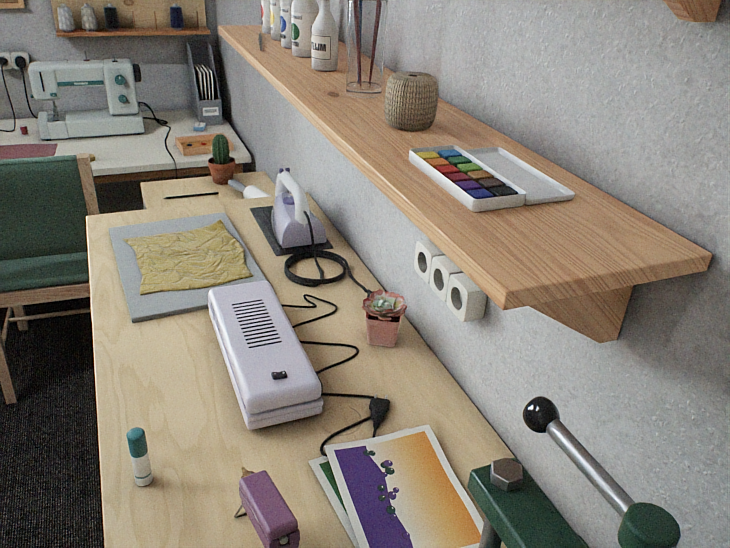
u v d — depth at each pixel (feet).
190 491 3.066
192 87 9.467
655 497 2.465
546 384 3.027
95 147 8.261
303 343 4.132
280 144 7.046
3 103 8.961
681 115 2.090
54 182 6.490
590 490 2.836
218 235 5.248
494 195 2.279
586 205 2.324
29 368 8.176
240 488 2.715
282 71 3.882
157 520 2.915
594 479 1.701
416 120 2.935
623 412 2.561
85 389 7.888
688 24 2.014
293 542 2.524
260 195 6.358
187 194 6.676
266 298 4.121
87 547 6.003
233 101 9.200
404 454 3.289
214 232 5.297
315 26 3.811
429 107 2.929
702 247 2.091
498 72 3.008
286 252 5.162
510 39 2.884
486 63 3.090
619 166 2.380
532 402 1.910
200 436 3.379
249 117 8.345
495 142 2.902
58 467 6.810
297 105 3.391
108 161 7.861
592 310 2.363
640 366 2.435
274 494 2.631
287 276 4.822
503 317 3.293
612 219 2.228
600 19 2.358
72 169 6.485
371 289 4.752
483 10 3.046
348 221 5.319
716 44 1.934
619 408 2.579
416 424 3.539
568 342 2.823
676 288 2.217
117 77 8.327
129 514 2.936
